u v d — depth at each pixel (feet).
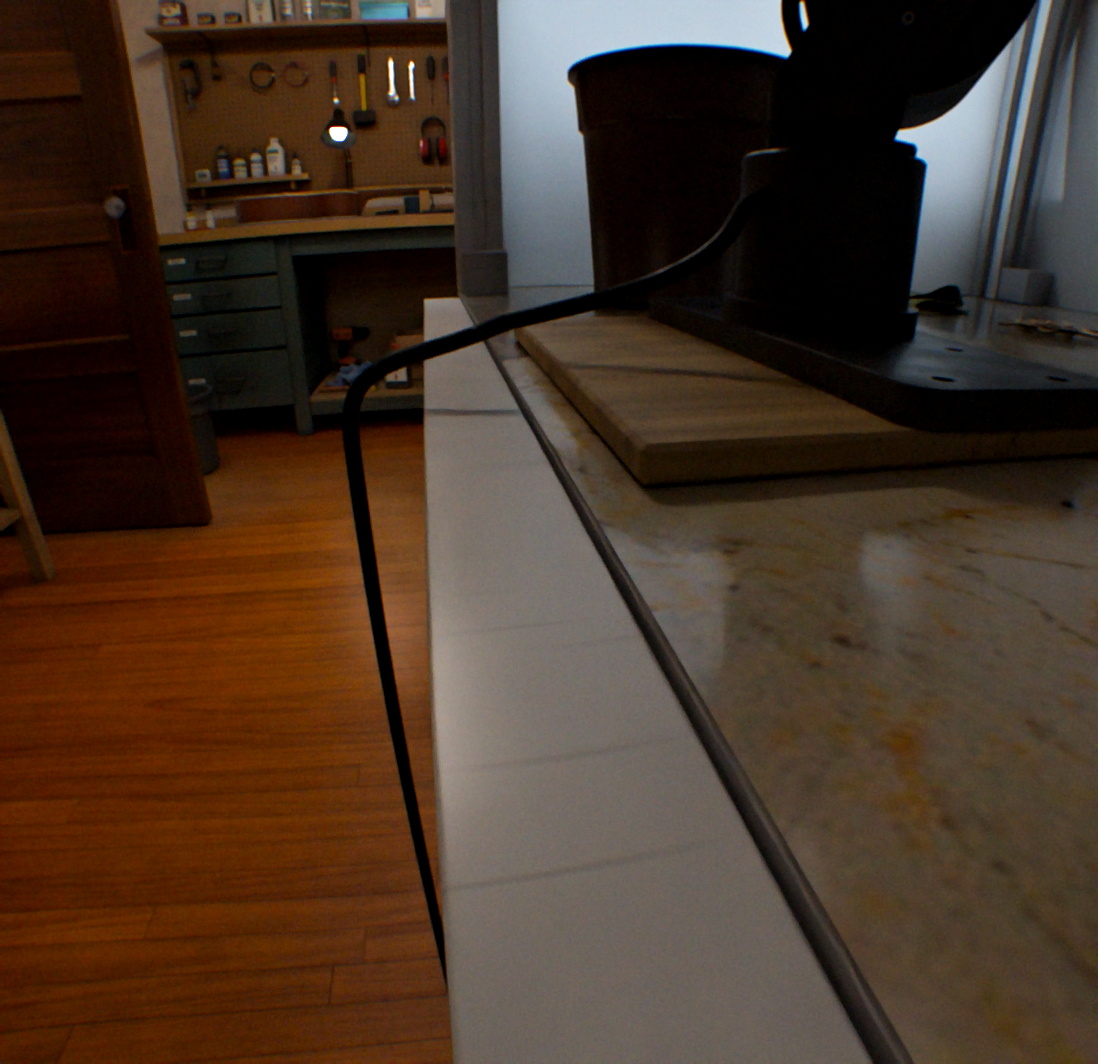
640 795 0.211
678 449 0.423
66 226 4.869
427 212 8.082
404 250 9.838
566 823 0.200
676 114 1.157
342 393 8.895
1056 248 1.962
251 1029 2.088
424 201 8.344
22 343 5.256
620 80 1.169
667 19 1.686
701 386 0.573
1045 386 0.467
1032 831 0.175
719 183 1.228
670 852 0.189
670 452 0.422
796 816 0.188
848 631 0.279
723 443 0.430
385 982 2.288
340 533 6.027
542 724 0.244
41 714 3.605
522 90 1.707
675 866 0.184
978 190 2.072
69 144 4.644
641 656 0.282
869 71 0.518
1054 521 0.383
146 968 2.265
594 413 0.536
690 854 0.188
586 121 1.287
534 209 1.857
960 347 0.630
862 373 0.503
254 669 4.124
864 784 0.198
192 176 8.875
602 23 1.663
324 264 9.726
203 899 2.570
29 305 5.129
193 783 3.192
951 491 0.430
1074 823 0.176
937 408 0.449
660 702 0.254
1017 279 2.016
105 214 4.875
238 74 8.397
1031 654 0.257
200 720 3.647
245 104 8.587
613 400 0.525
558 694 0.260
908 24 0.490
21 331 5.212
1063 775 0.194
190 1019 2.104
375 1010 2.184
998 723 0.220
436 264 10.008
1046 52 1.782
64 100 4.494
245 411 10.292
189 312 7.936
